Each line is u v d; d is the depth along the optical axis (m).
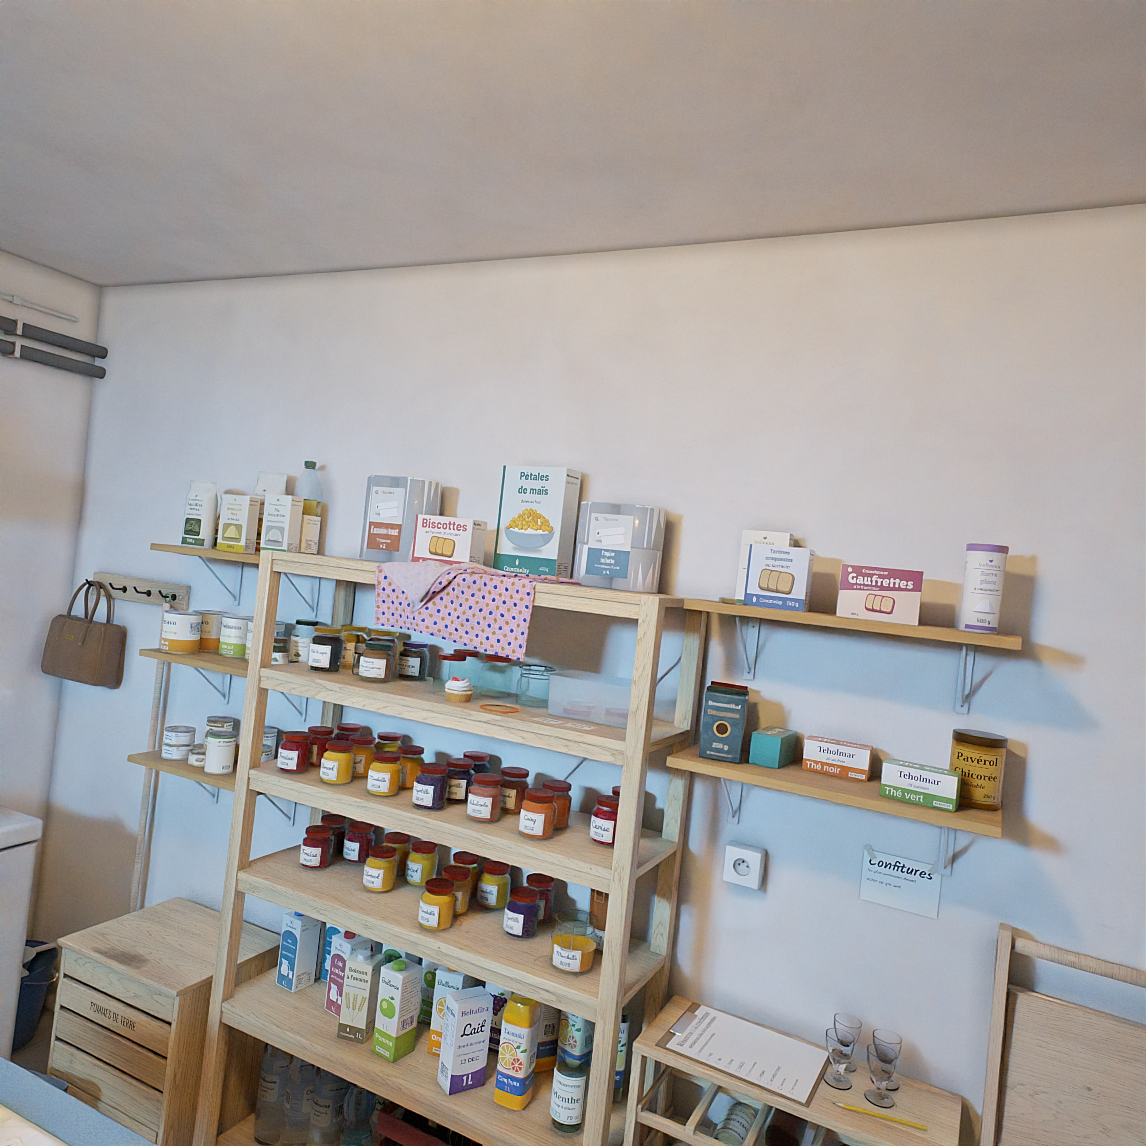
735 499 1.991
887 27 1.227
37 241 2.621
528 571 2.120
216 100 1.638
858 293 1.886
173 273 2.779
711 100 1.449
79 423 3.027
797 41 1.275
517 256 2.269
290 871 2.234
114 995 2.283
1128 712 1.636
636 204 1.876
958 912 1.751
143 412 2.930
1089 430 1.682
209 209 2.190
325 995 2.286
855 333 1.885
